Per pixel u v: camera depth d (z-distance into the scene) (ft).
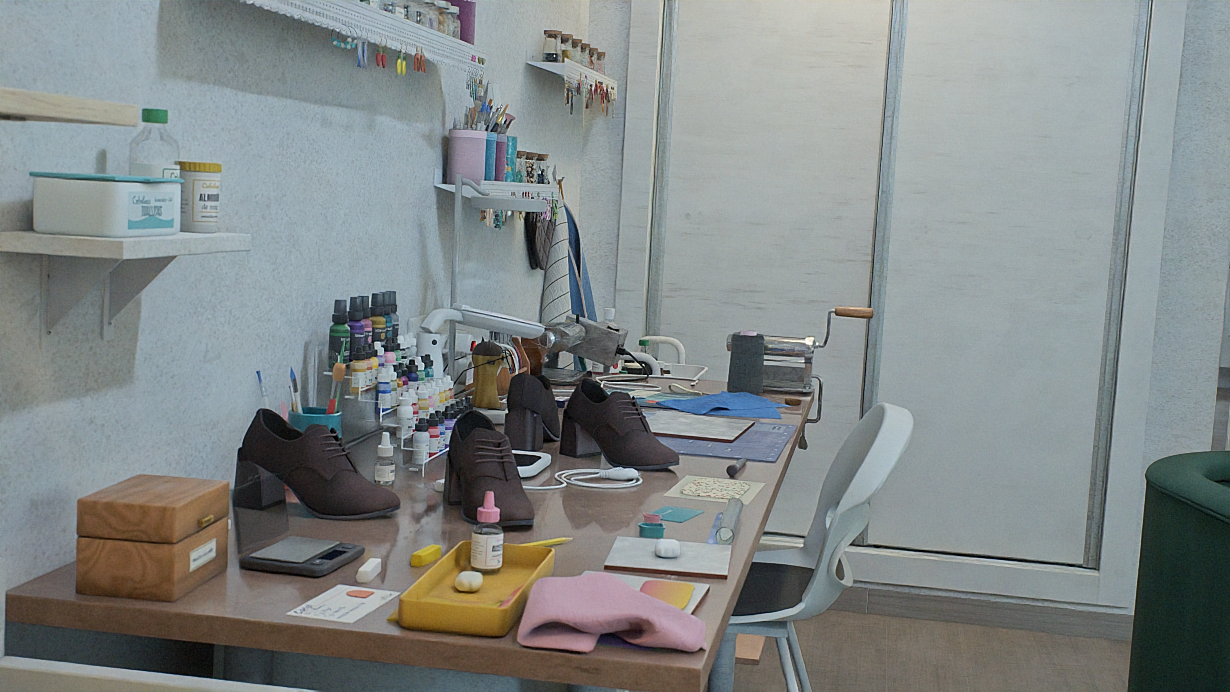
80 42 5.500
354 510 6.519
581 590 5.107
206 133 6.546
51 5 5.300
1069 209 13.733
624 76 14.292
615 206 14.434
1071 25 13.571
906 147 13.944
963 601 14.158
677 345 13.888
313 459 6.528
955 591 14.202
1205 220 13.460
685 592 5.503
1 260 5.110
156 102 6.088
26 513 5.374
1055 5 13.579
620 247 14.425
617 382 11.573
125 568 5.169
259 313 7.236
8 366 5.196
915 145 13.927
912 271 14.047
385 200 8.919
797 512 14.604
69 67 5.439
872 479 8.215
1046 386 13.928
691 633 4.925
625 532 6.572
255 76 7.000
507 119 10.519
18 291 5.222
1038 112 13.698
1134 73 13.480
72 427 5.635
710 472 8.102
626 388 11.295
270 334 7.384
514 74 11.695
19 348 5.253
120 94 5.805
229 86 6.737
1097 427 13.873
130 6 5.834
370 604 5.251
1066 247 13.771
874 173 14.143
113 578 5.179
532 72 12.264
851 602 14.356
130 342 6.018
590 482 7.647
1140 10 13.418
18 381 5.262
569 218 13.379
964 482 14.155
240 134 6.884
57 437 5.537
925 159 13.923
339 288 8.272
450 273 10.363
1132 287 13.593
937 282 14.015
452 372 9.481
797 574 9.553
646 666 4.773
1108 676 12.825
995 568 14.072
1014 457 14.046
